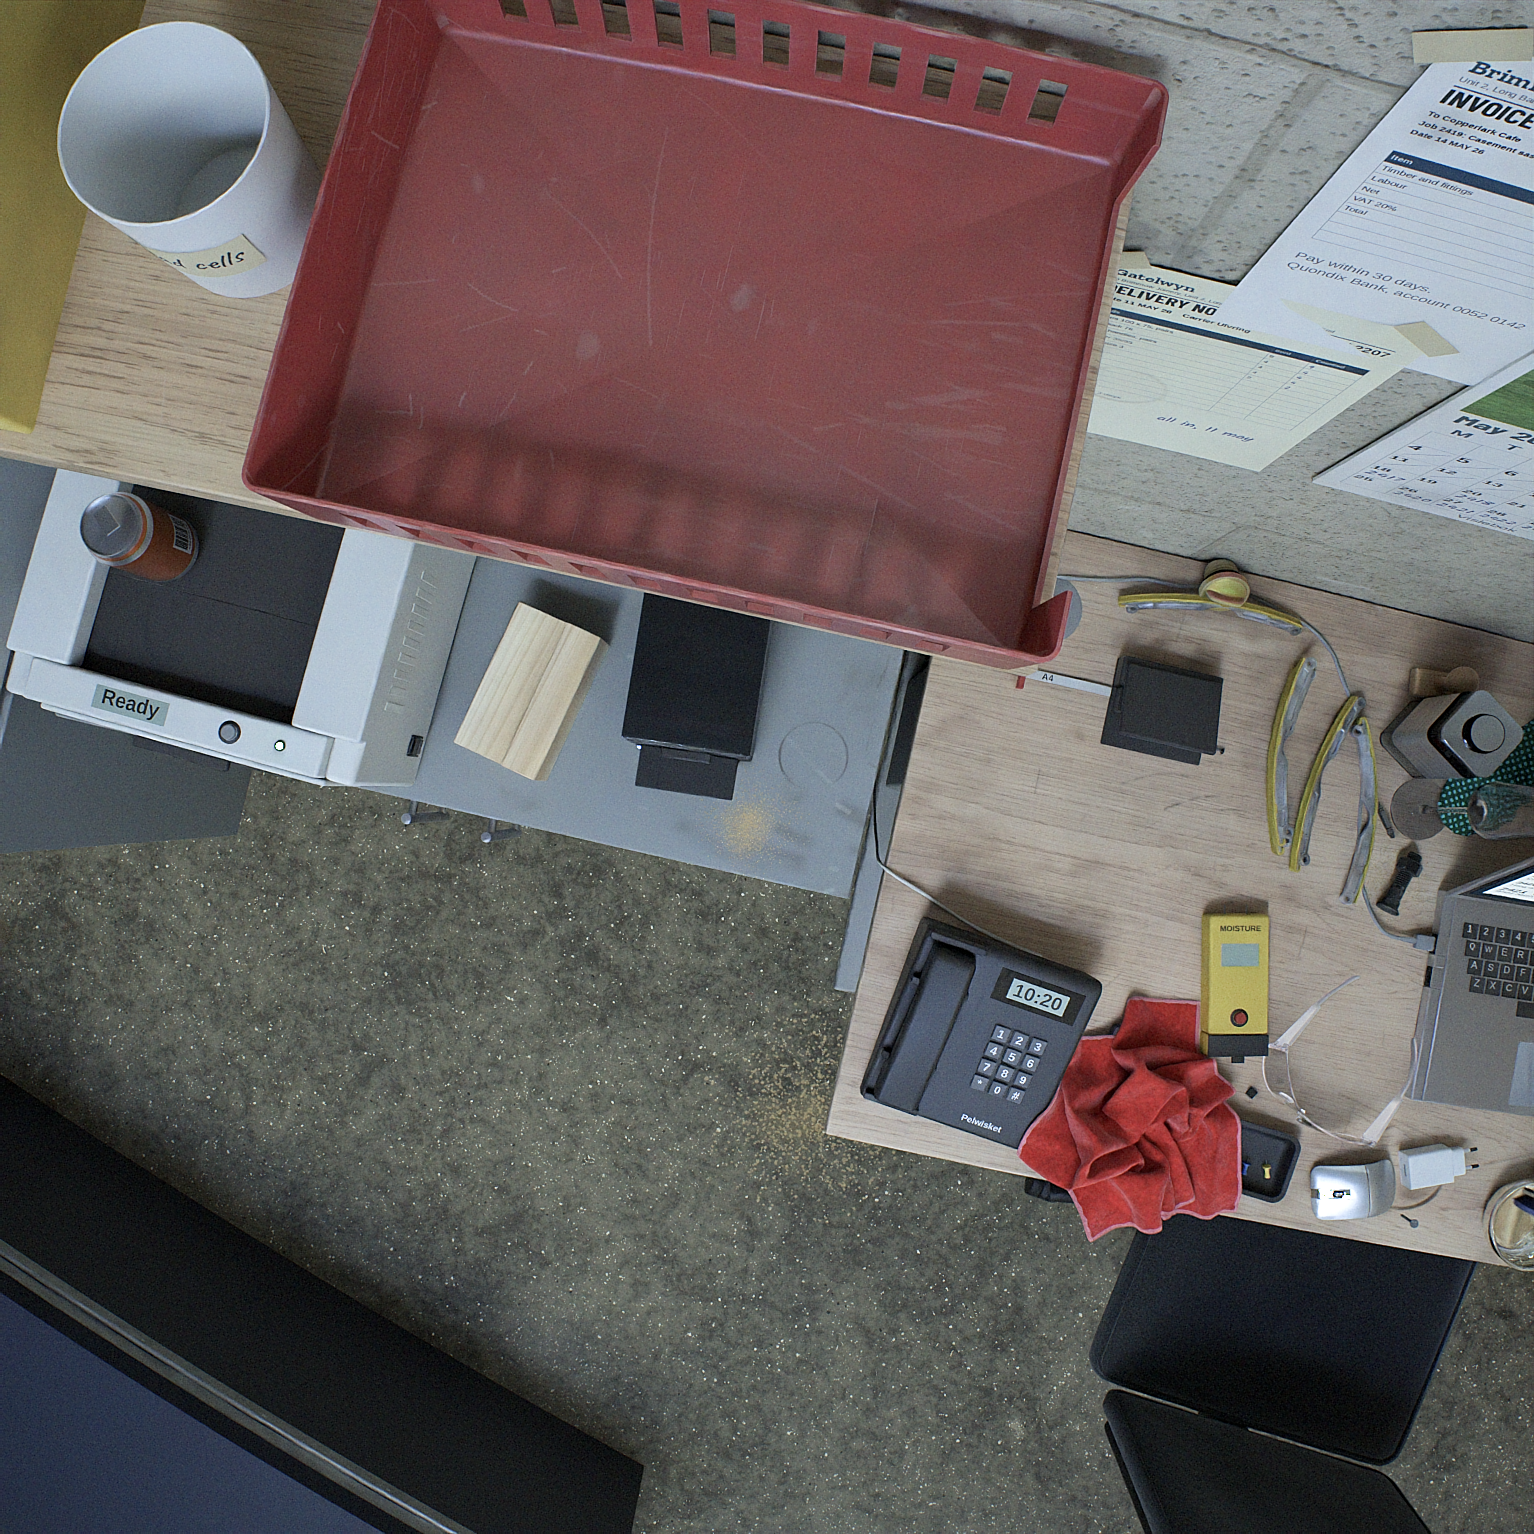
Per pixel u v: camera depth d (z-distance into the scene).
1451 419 0.782
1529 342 0.658
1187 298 0.716
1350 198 0.569
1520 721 1.303
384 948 2.033
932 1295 2.007
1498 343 0.670
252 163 0.453
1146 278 0.704
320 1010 2.029
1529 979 1.272
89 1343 1.538
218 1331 1.722
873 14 0.522
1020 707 1.305
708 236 0.539
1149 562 1.311
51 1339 1.523
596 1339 2.005
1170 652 1.307
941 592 0.532
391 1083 2.023
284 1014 2.028
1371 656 1.307
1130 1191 1.224
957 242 0.539
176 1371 1.585
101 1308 1.617
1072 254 0.538
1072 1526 1.989
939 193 0.540
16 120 0.480
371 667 1.093
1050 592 0.536
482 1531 1.621
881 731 1.305
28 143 0.492
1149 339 0.785
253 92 0.498
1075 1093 1.240
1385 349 0.714
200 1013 2.029
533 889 2.036
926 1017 1.203
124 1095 2.023
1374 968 1.293
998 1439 1.996
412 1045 2.026
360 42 0.548
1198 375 0.822
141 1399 1.520
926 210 0.539
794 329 0.537
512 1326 2.006
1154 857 1.299
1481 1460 1.990
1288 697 1.272
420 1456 1.707
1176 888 1.297
